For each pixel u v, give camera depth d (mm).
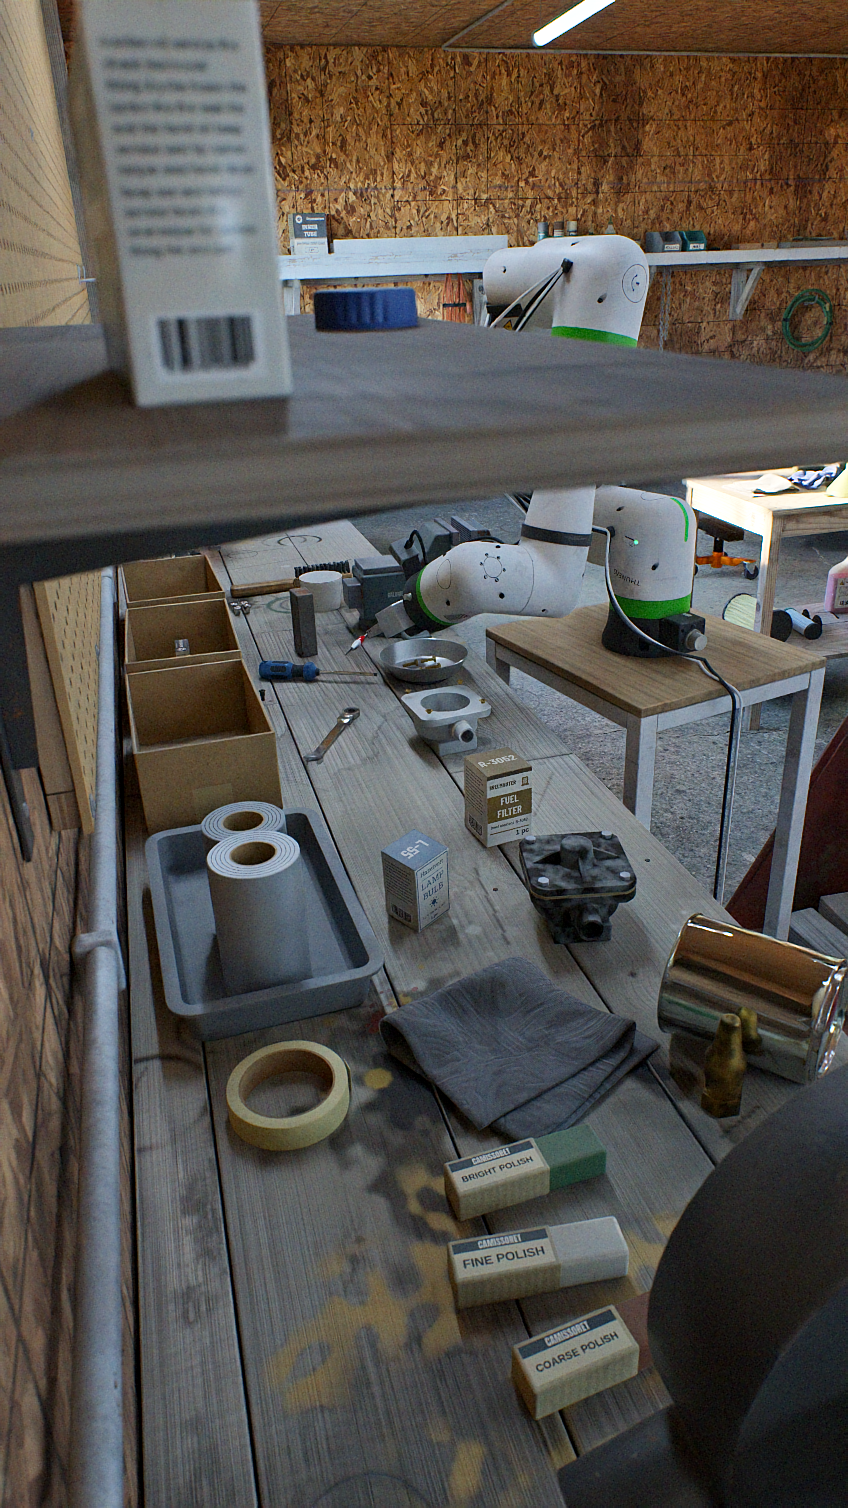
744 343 7304
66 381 245
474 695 1484
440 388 206
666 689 1572
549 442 165
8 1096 411
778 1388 378
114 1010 597
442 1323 673
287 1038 927
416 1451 601
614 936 1050
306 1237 736
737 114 6655
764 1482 404
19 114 1001
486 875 1163
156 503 151
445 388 206
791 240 7096
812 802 2215
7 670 498
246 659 1830
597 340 1413
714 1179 419
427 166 6267
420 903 1049
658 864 1171
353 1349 659
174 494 152
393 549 1615
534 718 1555
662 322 6961
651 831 2762
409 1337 665
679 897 1110
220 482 153
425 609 1559
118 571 2396
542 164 6447
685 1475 430
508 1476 587
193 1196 772
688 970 853
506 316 1557
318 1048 879
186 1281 707
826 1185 385
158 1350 663
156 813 1256
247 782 1277
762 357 7385
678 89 6493
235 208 183
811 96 6741
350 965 1012
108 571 1463
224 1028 919
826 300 7274
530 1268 679
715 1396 394
